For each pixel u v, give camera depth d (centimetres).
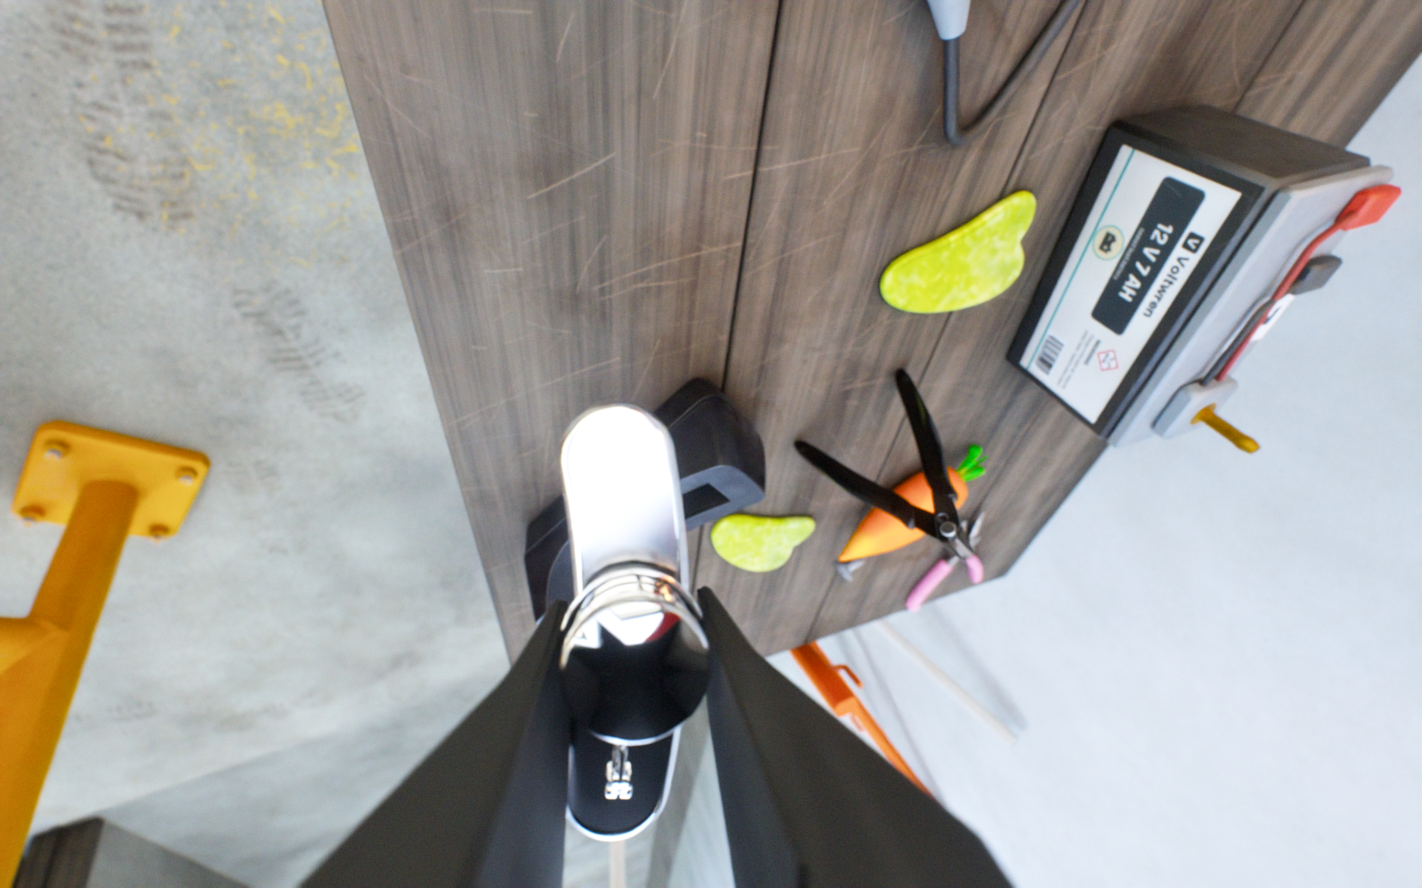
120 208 84.1
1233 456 48.0
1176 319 29.0
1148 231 29.1
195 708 162.1
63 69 73.1
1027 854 78.8
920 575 61.8
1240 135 27.5
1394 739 42.0
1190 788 56.5
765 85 22.2
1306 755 47.2
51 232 83.1
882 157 26.1
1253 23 28.7
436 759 8.1
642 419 11.4
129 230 86.2
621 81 20.3
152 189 84.0
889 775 7.5
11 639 82.3
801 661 62.1
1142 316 30.5
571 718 11.9
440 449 133.4
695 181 23.7
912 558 58.0
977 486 52.4
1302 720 47.0
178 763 175.9
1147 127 28.4
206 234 89.9
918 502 43.9
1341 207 25.3
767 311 29.7
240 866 235.9
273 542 133.8
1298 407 43.5
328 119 86.0
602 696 10.0
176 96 78.4
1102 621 61.8
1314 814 47.4
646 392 30.4
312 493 128.7
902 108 24.9
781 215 26.2
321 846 251.1
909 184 27.7
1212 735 53.7
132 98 77.0
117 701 149.4
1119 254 30.7
